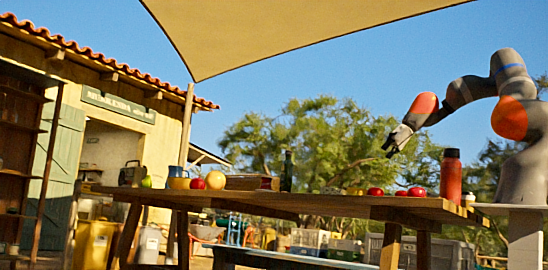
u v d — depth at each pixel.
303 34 3.980
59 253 6.069
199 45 4.387
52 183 6.215
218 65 4.848
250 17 3.767
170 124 8.162
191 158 10.166
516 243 1.677
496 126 1.766
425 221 1.965
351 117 14.193
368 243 6.114
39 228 3.865
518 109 1.714
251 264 3.212
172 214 5.515
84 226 4.340
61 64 6.405
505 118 1.729
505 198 1.684
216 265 3.280
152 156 7.828
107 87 7.105
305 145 14.900
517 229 1.683
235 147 13.260
